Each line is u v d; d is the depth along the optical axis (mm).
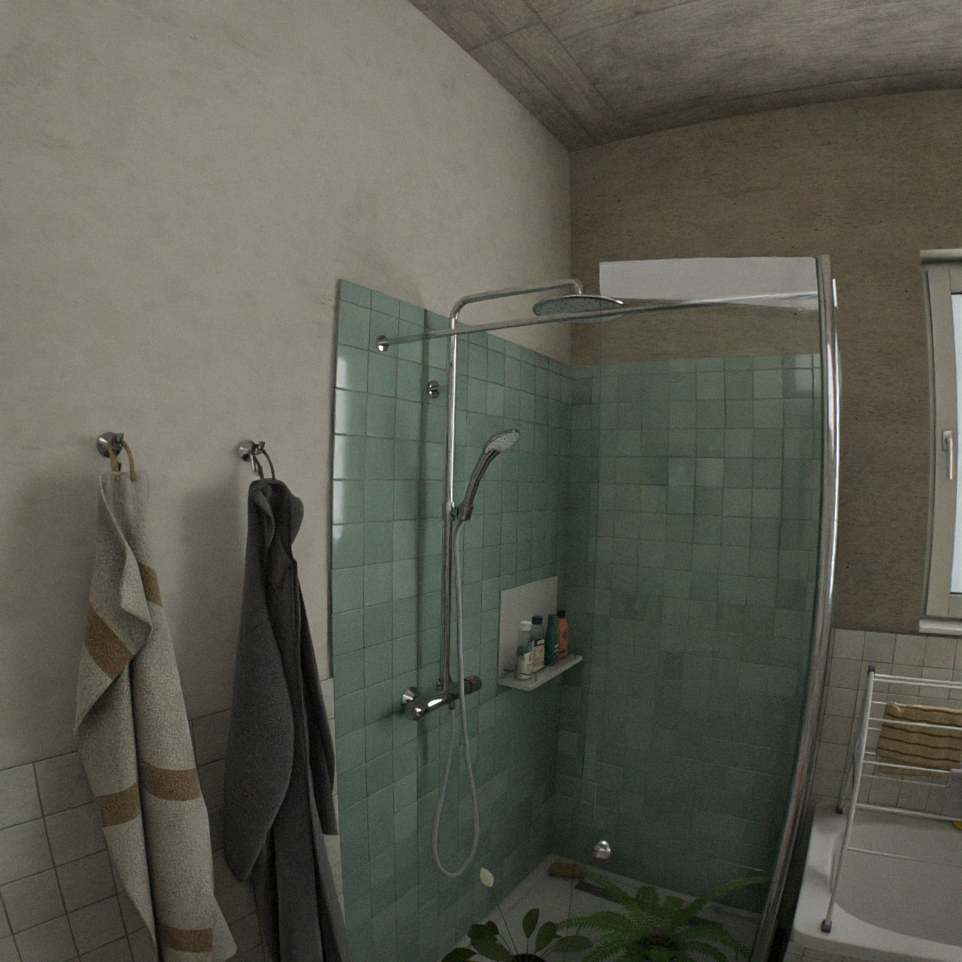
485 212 1743
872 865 1503
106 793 766
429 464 1550
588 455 2219
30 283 737
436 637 1600
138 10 794
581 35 1511
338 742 1299
